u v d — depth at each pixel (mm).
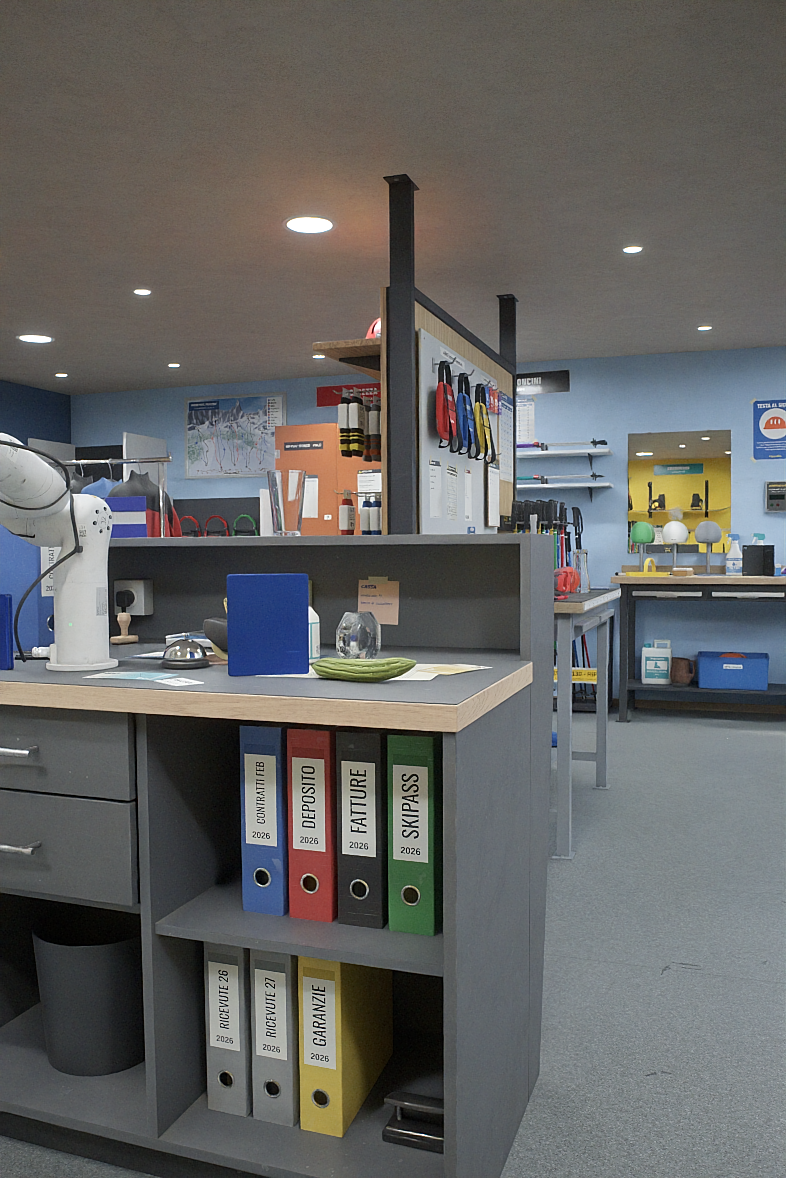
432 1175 1477
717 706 6281
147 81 2565
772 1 2182
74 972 1736
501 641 2027
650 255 4164
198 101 2689
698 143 2987
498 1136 1601
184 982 1649
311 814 1568
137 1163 1635
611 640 6463
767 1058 1991
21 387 7294
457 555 2051
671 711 6280
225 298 4855
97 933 1967
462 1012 1371
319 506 6660
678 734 5508
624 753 5015
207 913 1606
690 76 2551
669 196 3452
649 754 4984
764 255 4154
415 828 1509
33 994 2037
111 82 2566
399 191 3306
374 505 3693
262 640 1607
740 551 6192
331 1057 1576
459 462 3854
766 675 5812
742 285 4641
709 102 2704
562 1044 2067
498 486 4392
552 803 4046
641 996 2286
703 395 6224
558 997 2288
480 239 3947
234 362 6538
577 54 2439
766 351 6085
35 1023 1962
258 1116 1628
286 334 5694
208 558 2250
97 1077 1759
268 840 1596
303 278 4507
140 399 7624
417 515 3433
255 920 1576
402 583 2094
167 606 2293
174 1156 1608
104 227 3749
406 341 3321
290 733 1574
